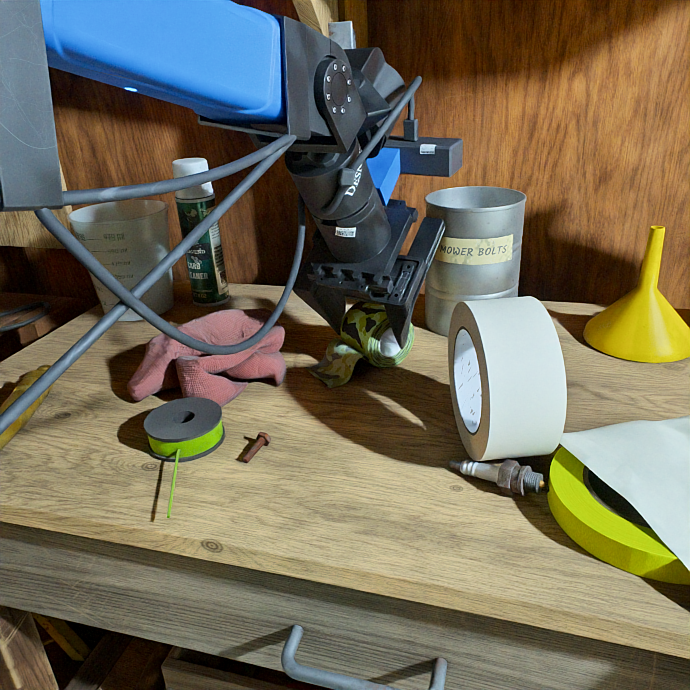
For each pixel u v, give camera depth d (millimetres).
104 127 902
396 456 469
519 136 748
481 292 620
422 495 427
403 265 530
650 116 701
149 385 556
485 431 411
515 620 352
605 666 363
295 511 419
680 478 383
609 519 371
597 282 797
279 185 863
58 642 1097
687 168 713
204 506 429
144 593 464
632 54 680
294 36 355
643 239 759
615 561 361
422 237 545
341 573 377
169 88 311
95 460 485
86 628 1175
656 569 349
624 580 354
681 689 354
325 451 480
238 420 527
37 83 220
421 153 531
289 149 441
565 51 697
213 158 874
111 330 717
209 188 720
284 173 854
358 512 415
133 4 274
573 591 348
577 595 346
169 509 411
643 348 580
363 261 522
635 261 772
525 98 728
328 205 465
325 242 547
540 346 399
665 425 461
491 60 721
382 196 537
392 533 396
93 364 639
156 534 411
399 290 516
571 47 693
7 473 477
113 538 426
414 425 506
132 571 456
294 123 363
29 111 219
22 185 221
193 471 466
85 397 577
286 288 450
